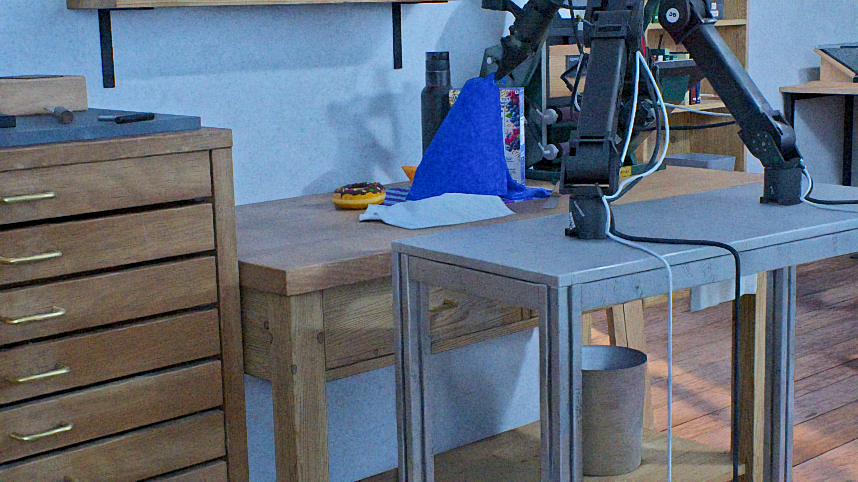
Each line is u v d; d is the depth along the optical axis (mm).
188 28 2441
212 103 2494
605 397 2753
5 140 1719
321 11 2643
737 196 2295
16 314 1725
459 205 2322
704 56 2230
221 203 1917
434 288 2139
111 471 1847
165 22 2407
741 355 2818
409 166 2615
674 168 2932
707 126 2295
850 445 3493
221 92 2505
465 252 1844
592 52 2041
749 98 2195
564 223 2064
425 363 1974
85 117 1949
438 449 3006
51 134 1761
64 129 1772
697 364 4299
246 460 2000
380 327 2069
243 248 2088
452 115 2481
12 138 1725
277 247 2089
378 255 2022
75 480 1777
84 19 2299
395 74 2793
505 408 3143
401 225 2245
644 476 2788
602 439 2774
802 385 4039
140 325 1852
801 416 3742
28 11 2229
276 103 2594
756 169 6012
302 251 2048
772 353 2521
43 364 1759
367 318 2049
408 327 1948
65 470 1799
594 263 1743
